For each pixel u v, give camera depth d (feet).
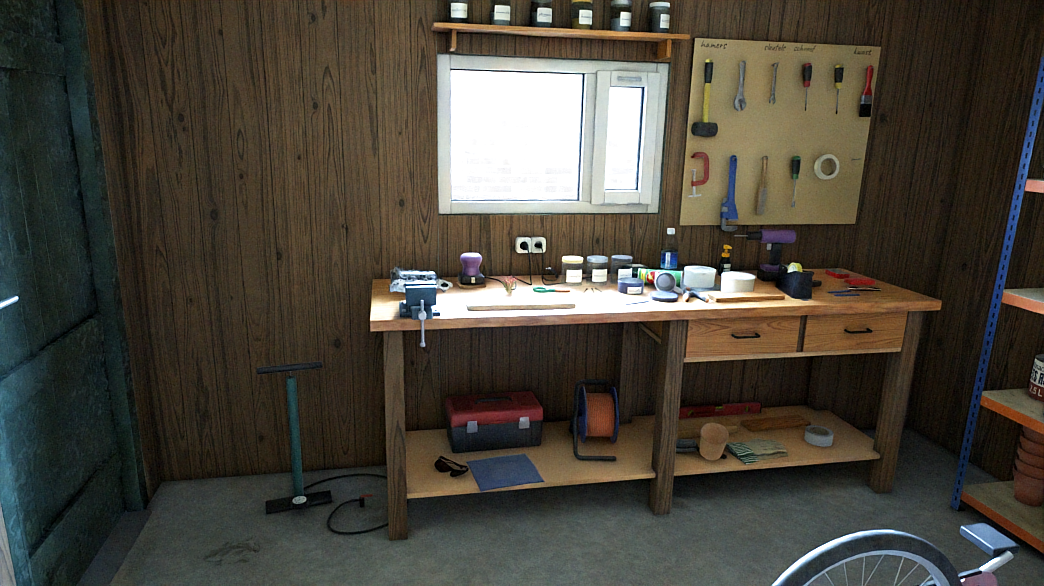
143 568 7.645
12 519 5.729
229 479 9.564
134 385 8.541
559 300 8.134
